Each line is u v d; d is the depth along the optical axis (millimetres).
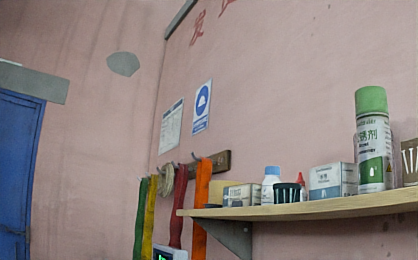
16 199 1652
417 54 715
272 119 1137
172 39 2569
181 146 1818
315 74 1004
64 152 1976
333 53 957
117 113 2309
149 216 1814
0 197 1571
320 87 972
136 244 1893
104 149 2176
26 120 1845
